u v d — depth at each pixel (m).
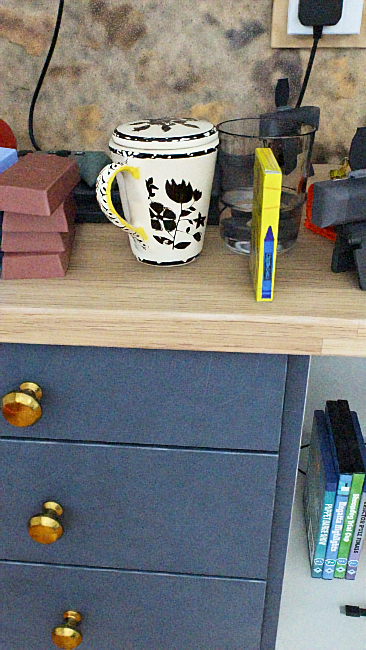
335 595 0.711
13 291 0.433
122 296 0.424
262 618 0.592
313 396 0.934
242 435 0.469
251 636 0.609
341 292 0.426
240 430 0.467
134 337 0.412
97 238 0.528
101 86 0.776
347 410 0.731
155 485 0.508
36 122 0.808
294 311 0.401
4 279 0.451
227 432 0.469
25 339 0.422
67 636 0.588
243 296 0.422
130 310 0.405
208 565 0.557
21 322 0.415
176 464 0.492
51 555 0.571
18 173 0.440
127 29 0.735
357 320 0.390
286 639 0.662
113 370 0.448
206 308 0.406
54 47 0.731
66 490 0.522
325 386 0.922
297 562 0.753
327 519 0.675
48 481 0.518
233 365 0.435
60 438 0.490
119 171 0.403
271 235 0.386
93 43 0.750
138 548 0.553
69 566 0.580
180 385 0.449
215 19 0.724
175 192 0.428
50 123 0.809
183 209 0.439
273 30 0.707
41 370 0.454
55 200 0.431
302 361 0.451
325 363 0.899
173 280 0.447
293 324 0.395
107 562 0.569
